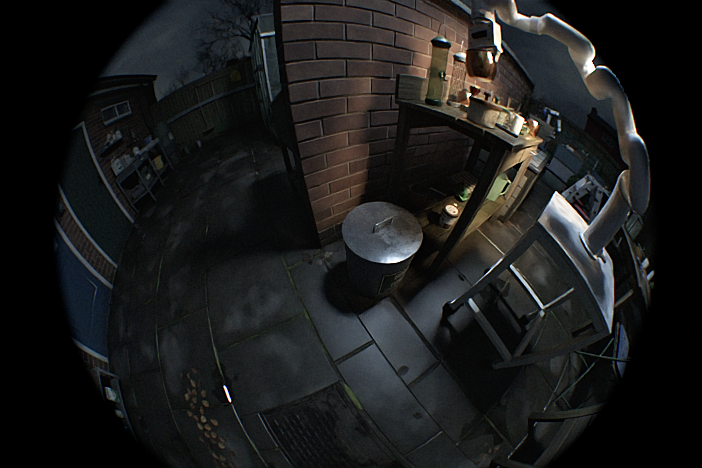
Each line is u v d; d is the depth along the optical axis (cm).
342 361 68.8
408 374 63.5
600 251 18.2
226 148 259.3
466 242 112.7
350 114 61.5
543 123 121.5
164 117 204.1
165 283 85.7
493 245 110.8
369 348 72.7
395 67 52.7
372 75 52.1
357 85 53.1
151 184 153.9
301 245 112.4
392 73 54.7
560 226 29.4
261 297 88.3
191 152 297.4
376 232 65.6
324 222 96.7
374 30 37.0
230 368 60.0
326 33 33.1
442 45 34.4
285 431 43.0
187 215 137.4
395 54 47.8
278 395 55.3
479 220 89.6
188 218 133.5
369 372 65.2
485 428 35.6
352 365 67.5
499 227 122.3
